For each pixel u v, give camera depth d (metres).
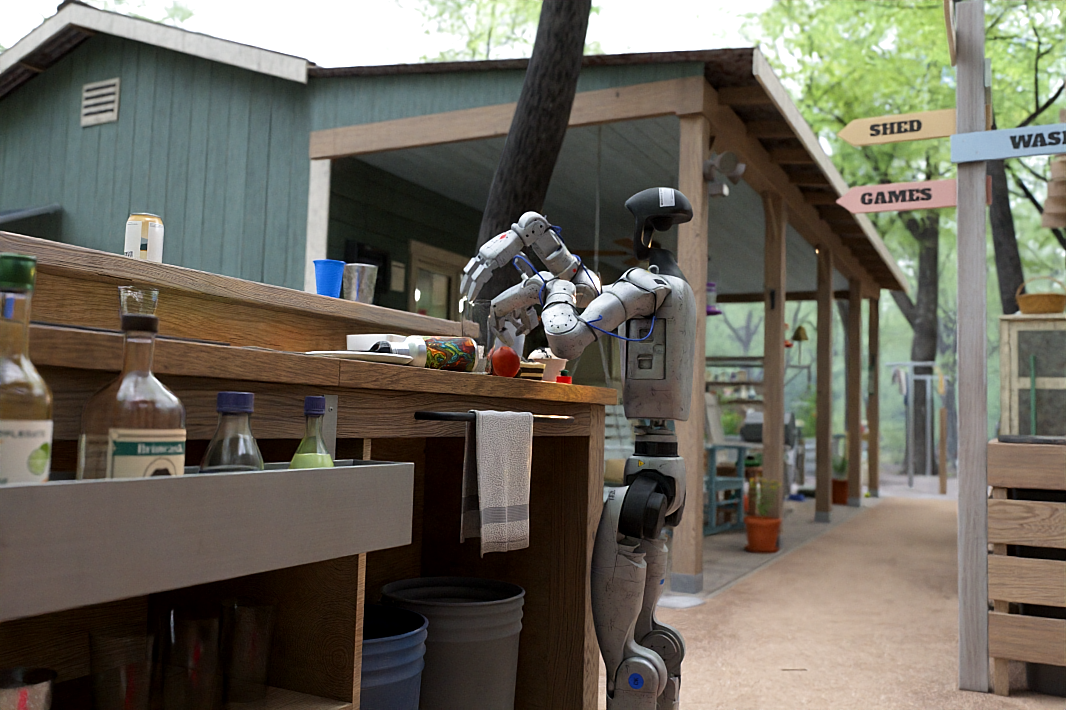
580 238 8.762
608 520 1.739
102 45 7.092
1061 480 2.880
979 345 3.036
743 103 4.844
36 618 1.354
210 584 1.471
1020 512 2.924
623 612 1.727
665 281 1.804
